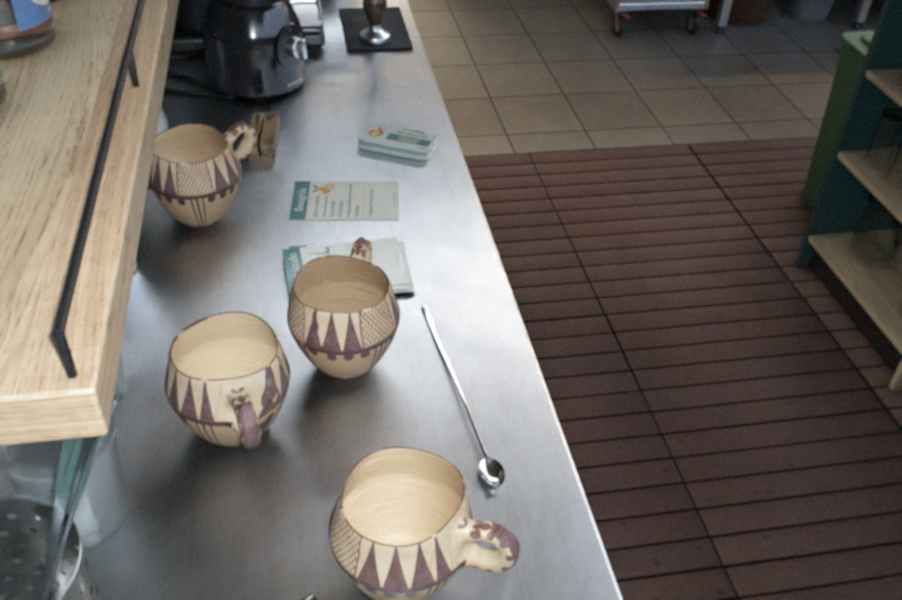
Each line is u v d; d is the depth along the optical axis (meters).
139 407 0.941
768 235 2.829
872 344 2.428
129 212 0.577
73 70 0.726
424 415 0.947
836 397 2.273
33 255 0.532
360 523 0.790
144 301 1.076
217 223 1.208
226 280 1.113
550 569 0.805
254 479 0.873
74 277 0.466
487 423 0.941
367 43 1.664
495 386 0.984
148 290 1.092
